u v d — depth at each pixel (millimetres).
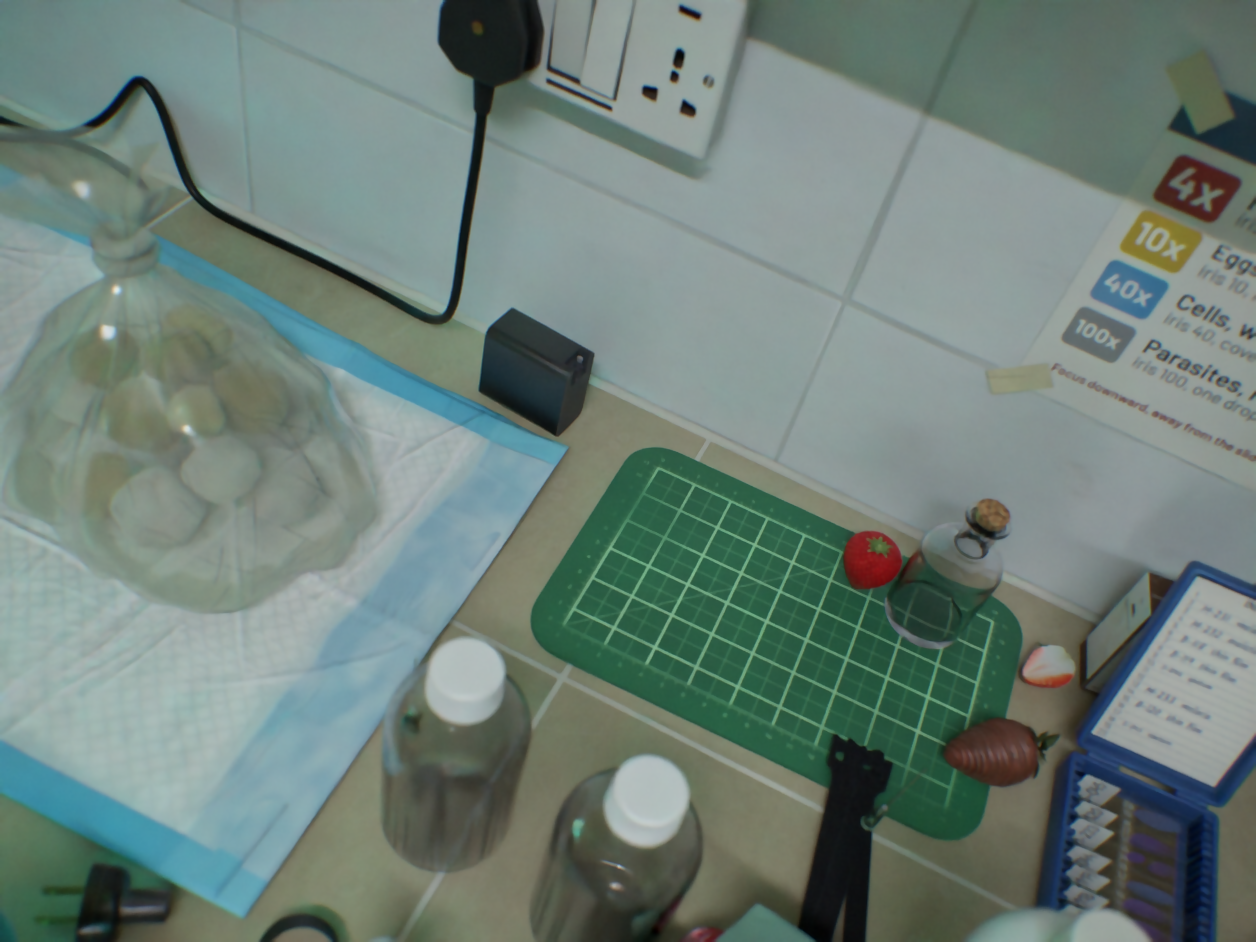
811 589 666
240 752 524
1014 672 660
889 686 634
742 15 513
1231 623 570
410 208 711
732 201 614
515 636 603
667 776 419
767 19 538
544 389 675
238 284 712
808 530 696
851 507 719
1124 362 581
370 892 502
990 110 525
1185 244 528
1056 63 499
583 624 615
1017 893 572
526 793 548
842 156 570
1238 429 581
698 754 582
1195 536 638
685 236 641
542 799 548
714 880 541
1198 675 586
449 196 692
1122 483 634
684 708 595
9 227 692
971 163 545
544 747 565
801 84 553
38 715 513
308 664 560
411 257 740
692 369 706
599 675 597
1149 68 485
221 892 484
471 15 540
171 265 700
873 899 552
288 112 699
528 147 644
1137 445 613
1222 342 553
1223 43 468
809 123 565
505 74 554
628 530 664
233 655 552
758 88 564
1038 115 517
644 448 710
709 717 595
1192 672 586
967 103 527
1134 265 545
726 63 531
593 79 560
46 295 673
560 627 610
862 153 565
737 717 599
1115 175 522
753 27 544
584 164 636
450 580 611
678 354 703
